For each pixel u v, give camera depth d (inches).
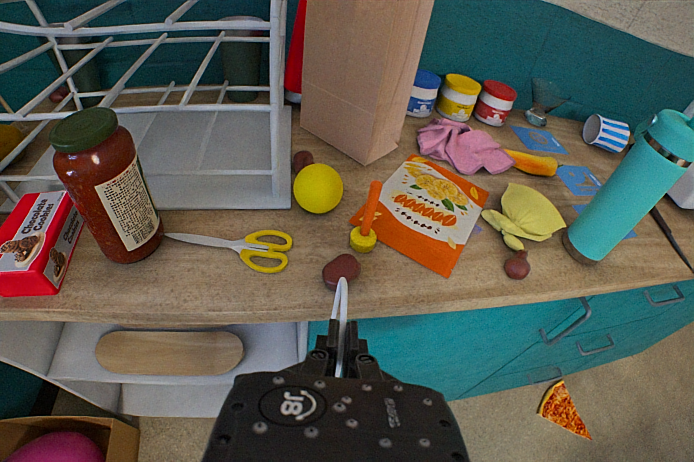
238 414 4.45
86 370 22.61
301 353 21.74
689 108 33.40
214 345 26.40
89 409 34.65
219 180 17.82
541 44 26.76
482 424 42.74
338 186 16.35
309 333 17.77
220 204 16.67
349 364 7.16
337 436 4.20
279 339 28.11
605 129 27.77
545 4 23.81
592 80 30.06
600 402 46.45
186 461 33.87
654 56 28.04
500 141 26.44
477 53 27.13
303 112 21.94
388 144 21.97
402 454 4.01
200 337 26.60
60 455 24.60
